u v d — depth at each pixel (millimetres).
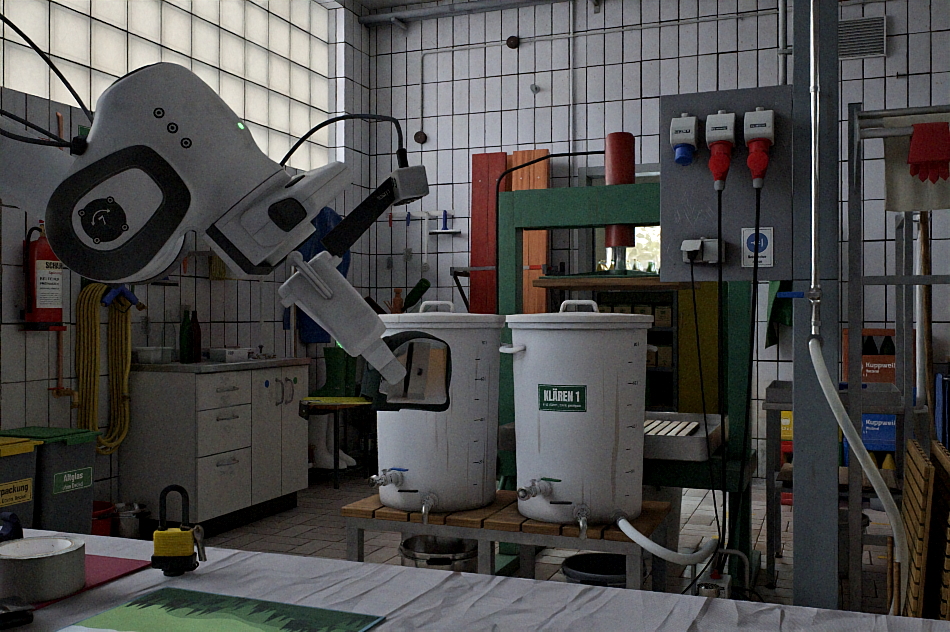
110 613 933
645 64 6083
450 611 947
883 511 5023
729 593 2883
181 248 806
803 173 2938
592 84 6215
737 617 925
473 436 3094
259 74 5741
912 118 2665
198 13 5190
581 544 2840
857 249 2971
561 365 2865
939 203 2635
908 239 3428
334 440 5688
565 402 2864
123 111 695
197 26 5181
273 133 5884
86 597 994
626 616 931
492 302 6198
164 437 4317
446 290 6607
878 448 5258
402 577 1064
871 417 5274
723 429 2972
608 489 2875
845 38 5607
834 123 2905
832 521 2904
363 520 3121
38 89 4142
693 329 9480
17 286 3880
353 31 6610
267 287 5598
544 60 6341
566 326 2843
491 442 3172
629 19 6124
